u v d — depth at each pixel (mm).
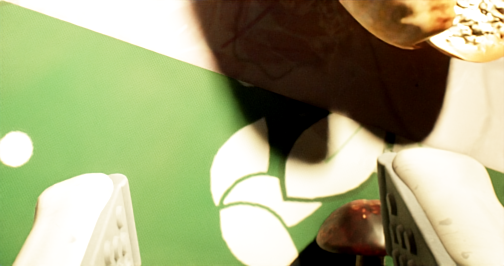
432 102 261
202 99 251
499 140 262
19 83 245
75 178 105
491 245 77
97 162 245
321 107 257
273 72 256
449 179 90
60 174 244
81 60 248
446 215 83
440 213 84
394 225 95
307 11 259
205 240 247
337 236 226
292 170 252
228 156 250
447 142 260
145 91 249
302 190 252
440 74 262
